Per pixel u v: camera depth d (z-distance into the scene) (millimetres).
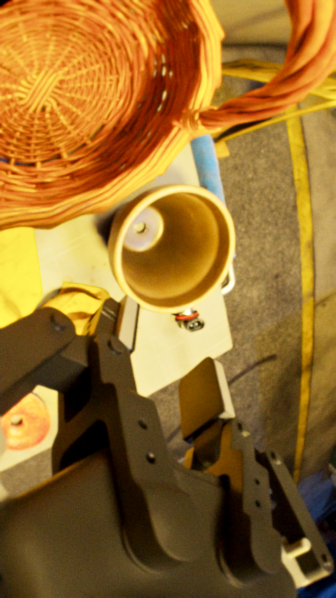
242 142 1293
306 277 1921
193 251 334
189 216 319
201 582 52
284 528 96
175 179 344
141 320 413
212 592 51
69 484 53
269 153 1383
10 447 368
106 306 121
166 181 340
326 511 6983
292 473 3575
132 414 72
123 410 70
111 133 275
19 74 204
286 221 1633
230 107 137
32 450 423
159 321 428
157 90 253
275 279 1794
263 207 1520
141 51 228
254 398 2260
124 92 253
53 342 76
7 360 61
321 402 2903
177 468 78
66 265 332
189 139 192
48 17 170
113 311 122
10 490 1583
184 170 343
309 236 1770
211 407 126
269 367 2165
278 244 1682
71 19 182
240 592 55
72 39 198
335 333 2414
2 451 52
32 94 216
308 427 3045
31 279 315
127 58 234
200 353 492
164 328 437
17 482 1581
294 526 94
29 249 301
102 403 76
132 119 266
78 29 194
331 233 1851
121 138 276
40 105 223
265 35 830
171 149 188
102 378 81
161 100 254
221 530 70
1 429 56
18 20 154
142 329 420
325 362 2549
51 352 73
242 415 2293
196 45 180
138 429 69
